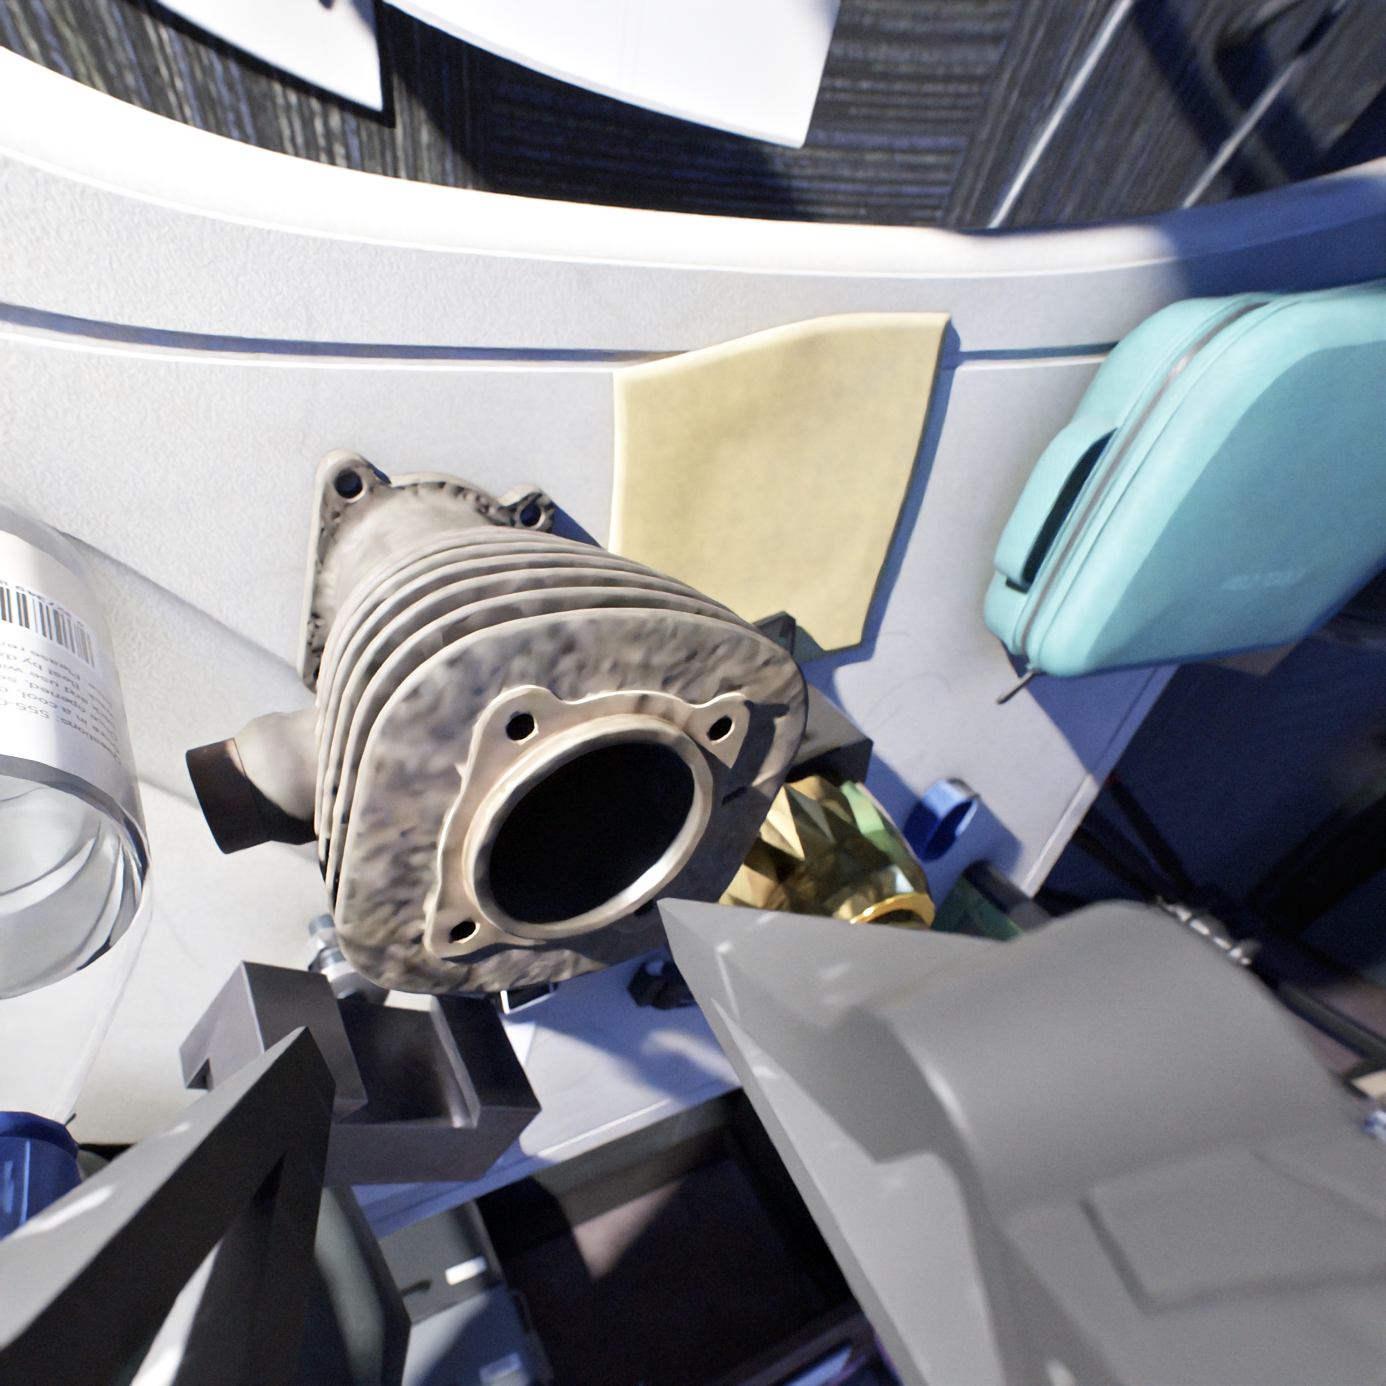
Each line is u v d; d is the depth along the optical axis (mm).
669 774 242
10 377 231
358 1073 305
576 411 300
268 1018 297
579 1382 2182
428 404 276
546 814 272
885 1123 61
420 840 199
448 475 292
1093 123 1184
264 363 250
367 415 270
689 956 112
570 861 258
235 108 793
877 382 348
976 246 342
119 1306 75
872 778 532
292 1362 96
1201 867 3323
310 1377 345
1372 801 3414
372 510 281
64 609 216
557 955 253
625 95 284
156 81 772
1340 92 1355
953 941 76
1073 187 1220
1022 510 405
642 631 191
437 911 216
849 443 361
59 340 231
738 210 1019
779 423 339
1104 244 369
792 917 96
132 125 226
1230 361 358
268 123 804
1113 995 51
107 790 175
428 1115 330
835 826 335
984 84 1084
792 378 328
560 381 291
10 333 228
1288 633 504
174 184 226
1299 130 1357
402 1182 342
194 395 247
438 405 278
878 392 351
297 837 231
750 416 331
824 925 91
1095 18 1115
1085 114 1171
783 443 346
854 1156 89
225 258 233
